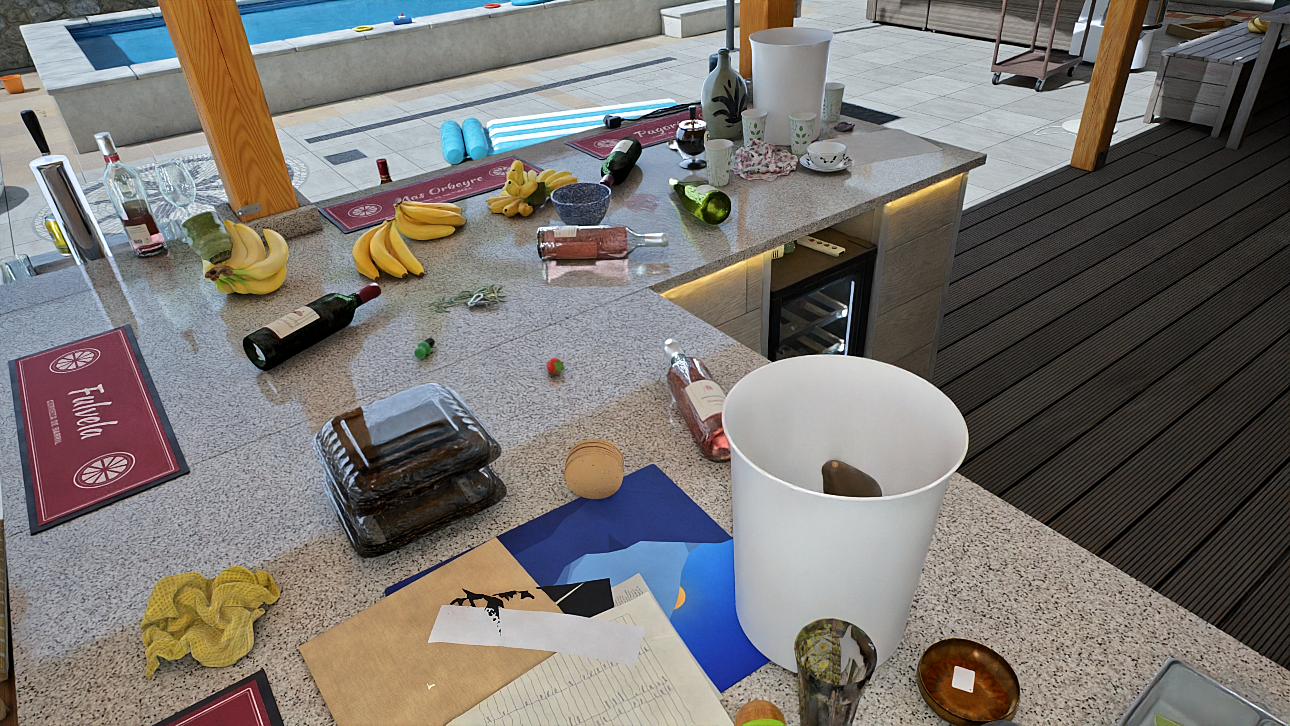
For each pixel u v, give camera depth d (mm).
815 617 854
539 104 6380
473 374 1489
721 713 889
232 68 1853
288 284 1839
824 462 1009
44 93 7542
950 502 1149
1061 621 971
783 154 2377
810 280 2115
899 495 737
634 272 1803
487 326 1634
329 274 1872
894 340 2504
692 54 7546
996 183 4548
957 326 3298
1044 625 968
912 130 5393
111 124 5924
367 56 6782
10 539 1183
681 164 2354
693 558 1083
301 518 1189
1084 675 910
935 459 881
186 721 913
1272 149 4774
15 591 1097
